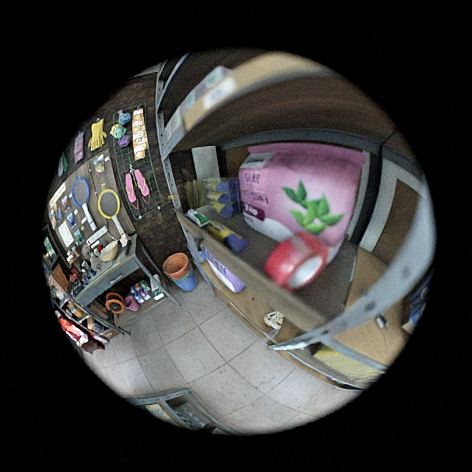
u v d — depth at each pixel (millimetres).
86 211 364
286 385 370
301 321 154
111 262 534
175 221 1094
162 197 903
